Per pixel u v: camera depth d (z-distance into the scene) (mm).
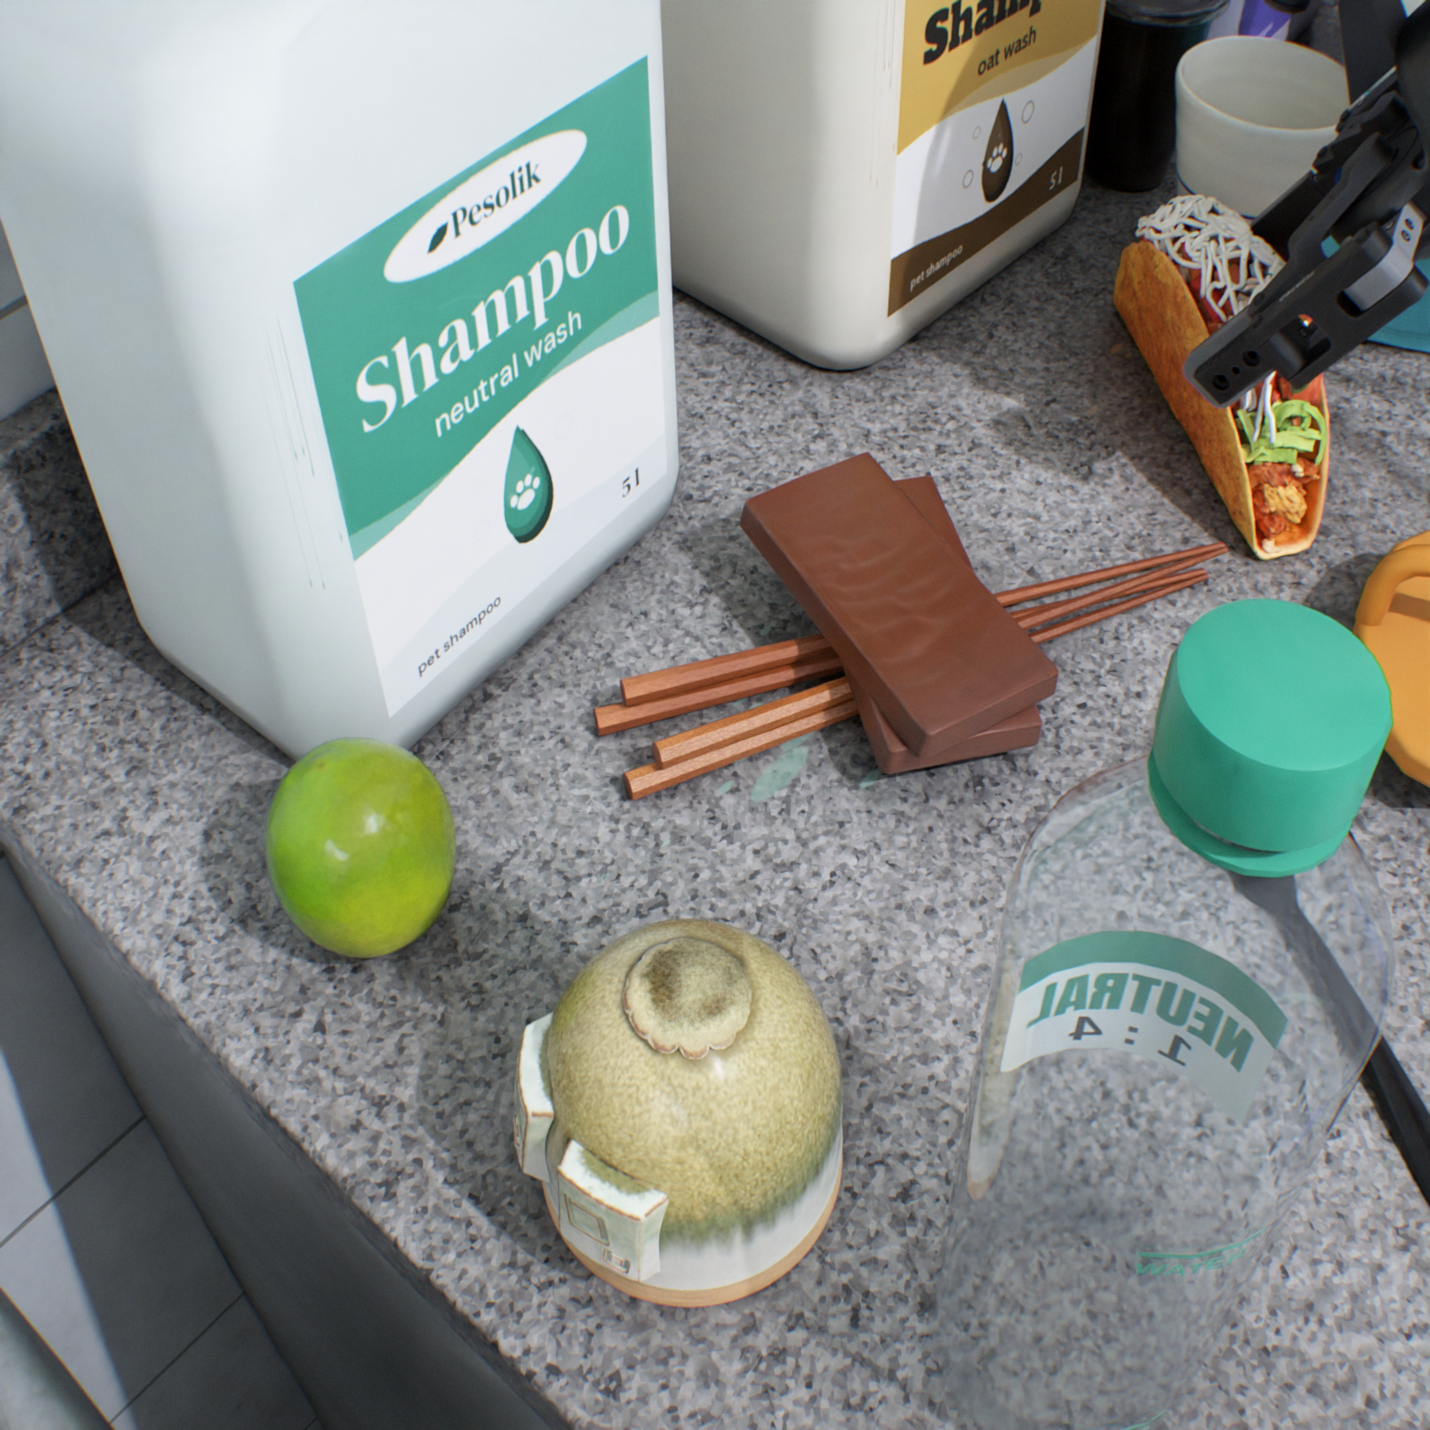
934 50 565
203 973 467
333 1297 638
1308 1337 390
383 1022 456
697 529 589
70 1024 699
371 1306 576
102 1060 728
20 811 508
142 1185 794
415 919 447
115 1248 800
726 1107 364
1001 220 662
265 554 441
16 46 386
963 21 570
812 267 612
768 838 497
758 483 605
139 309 400
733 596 566
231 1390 958
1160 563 561
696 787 511
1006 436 621
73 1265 778
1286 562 573
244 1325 936
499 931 476
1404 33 467
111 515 497
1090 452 614
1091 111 720
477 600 510
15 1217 726
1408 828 494
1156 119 704
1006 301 680
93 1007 677
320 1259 601
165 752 523
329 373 412
